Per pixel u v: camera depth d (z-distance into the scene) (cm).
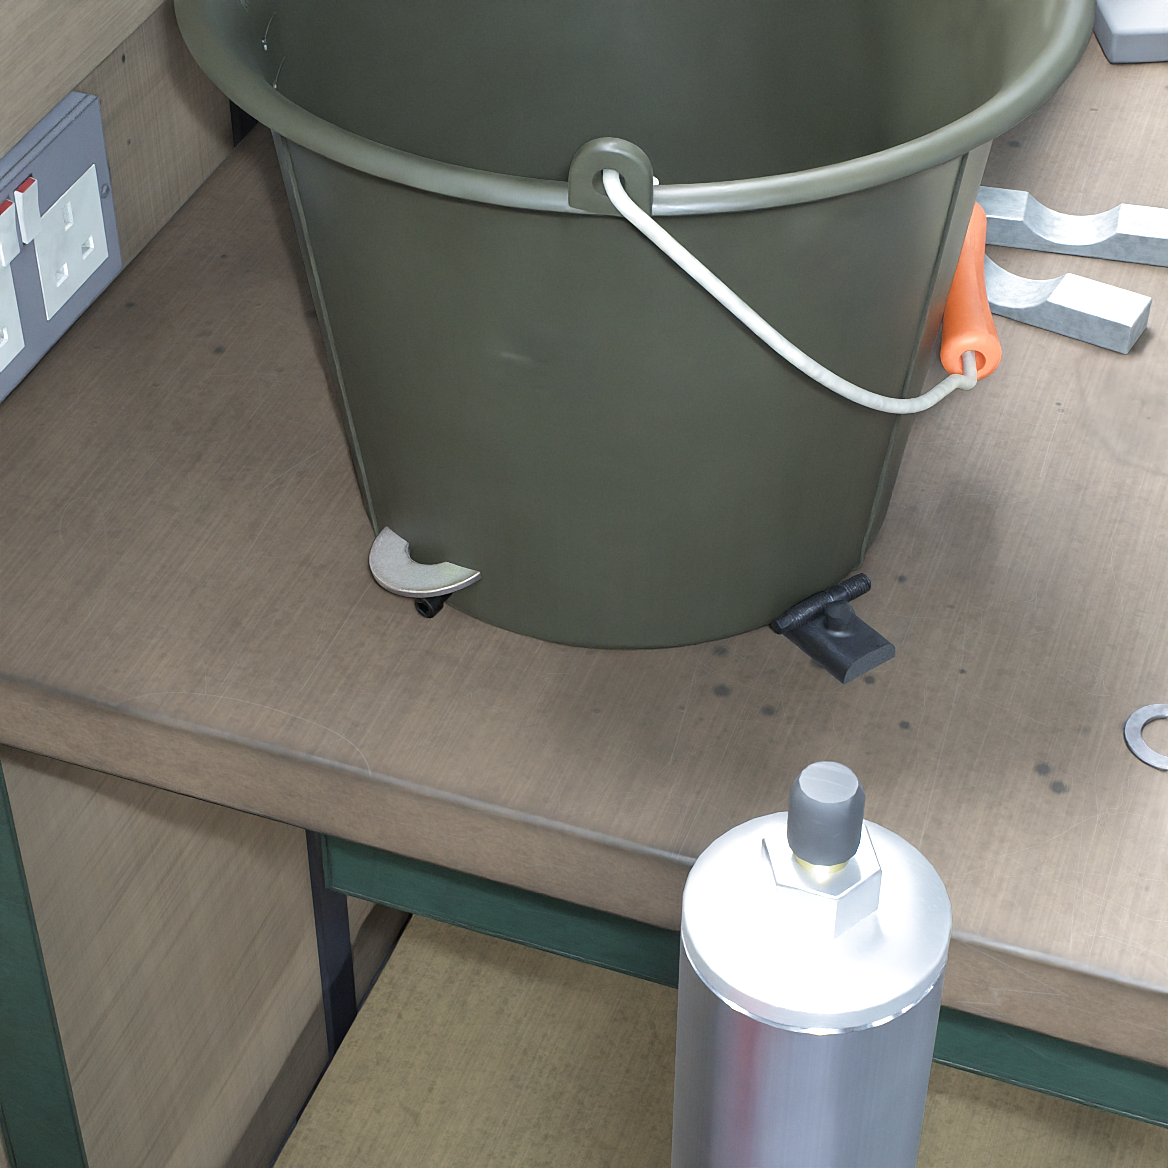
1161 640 95.0
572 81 103.7
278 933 160.9
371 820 90.9
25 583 97.3
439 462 89.4
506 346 83.1
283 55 91.7
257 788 92.1
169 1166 152.0
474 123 103.1
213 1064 155.2
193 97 121.8
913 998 38.1
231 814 148.4
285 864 159.1
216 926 150.2
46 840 125.4
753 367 83.7
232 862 150.3
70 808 127.2
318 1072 175.3
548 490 87.9
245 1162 165.0
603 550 89.8
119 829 133.5
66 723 93.7
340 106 97.0
